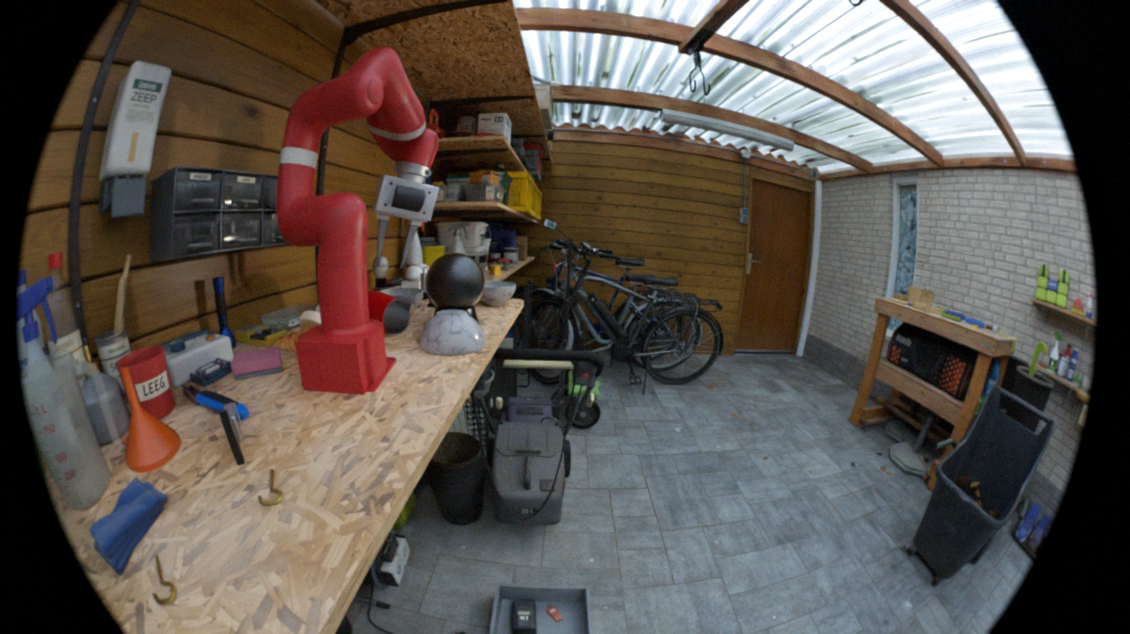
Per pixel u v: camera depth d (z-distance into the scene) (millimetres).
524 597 857
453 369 531
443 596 846
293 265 760
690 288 3416
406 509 1165
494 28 854
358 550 175
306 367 389
